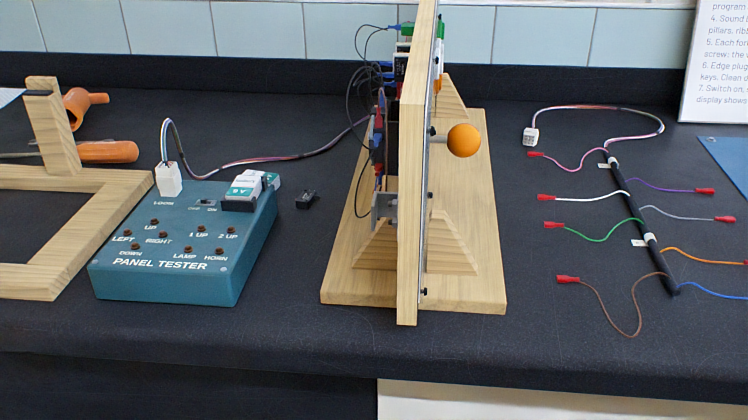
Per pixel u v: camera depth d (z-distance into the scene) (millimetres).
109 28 1013
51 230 681
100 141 869
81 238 635
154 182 774
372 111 605
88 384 612
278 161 822
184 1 977
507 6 933
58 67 1053
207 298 562
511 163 813
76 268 611
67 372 605
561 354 515
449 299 554
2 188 762
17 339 558
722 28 877
